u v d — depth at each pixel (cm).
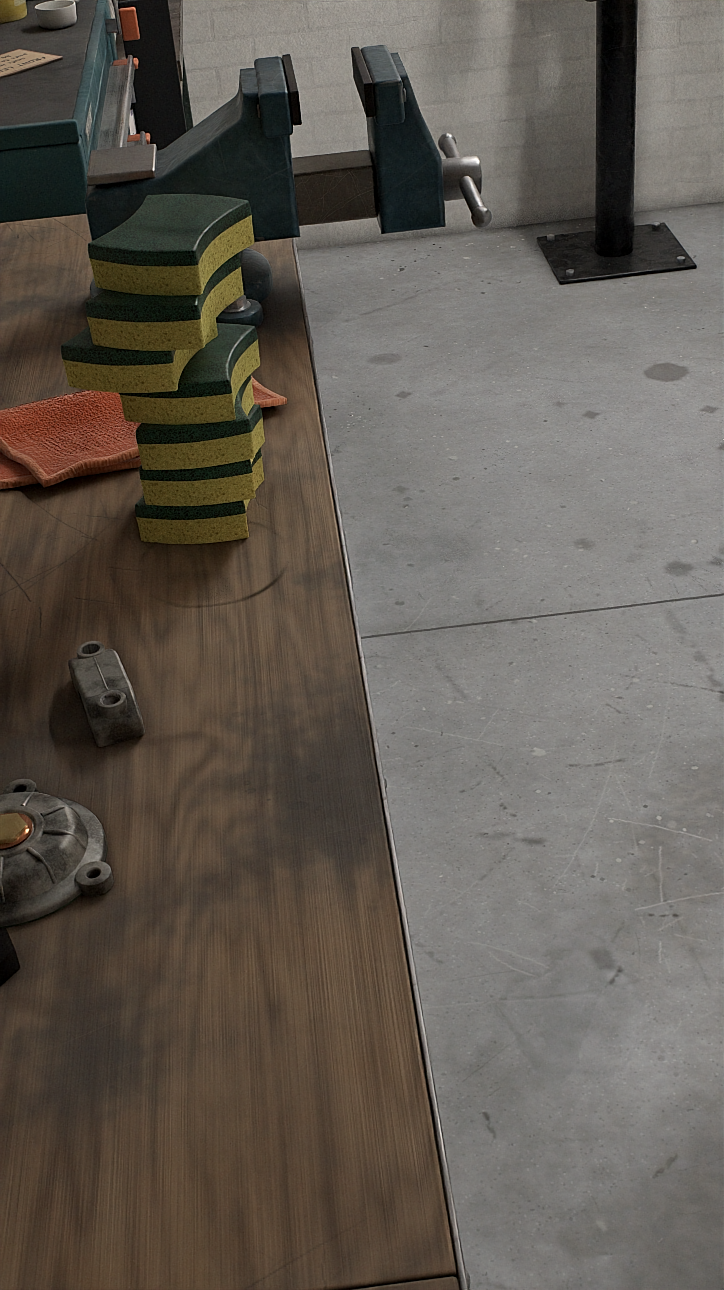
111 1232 58.5
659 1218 160.2
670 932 192.7
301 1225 58.1
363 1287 56.0
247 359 100.3
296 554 98.0
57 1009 67.9
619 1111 171.4
